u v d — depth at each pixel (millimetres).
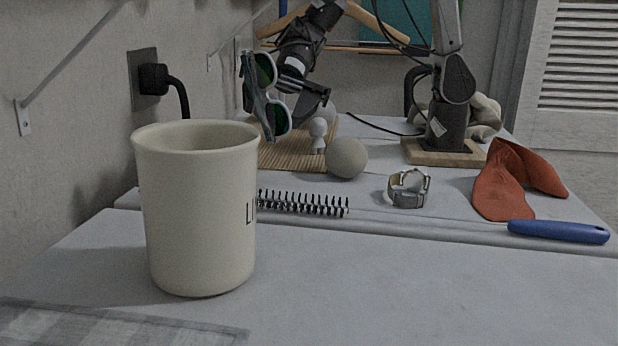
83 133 744
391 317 414
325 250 526
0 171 582
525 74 1408
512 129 1473
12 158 599
